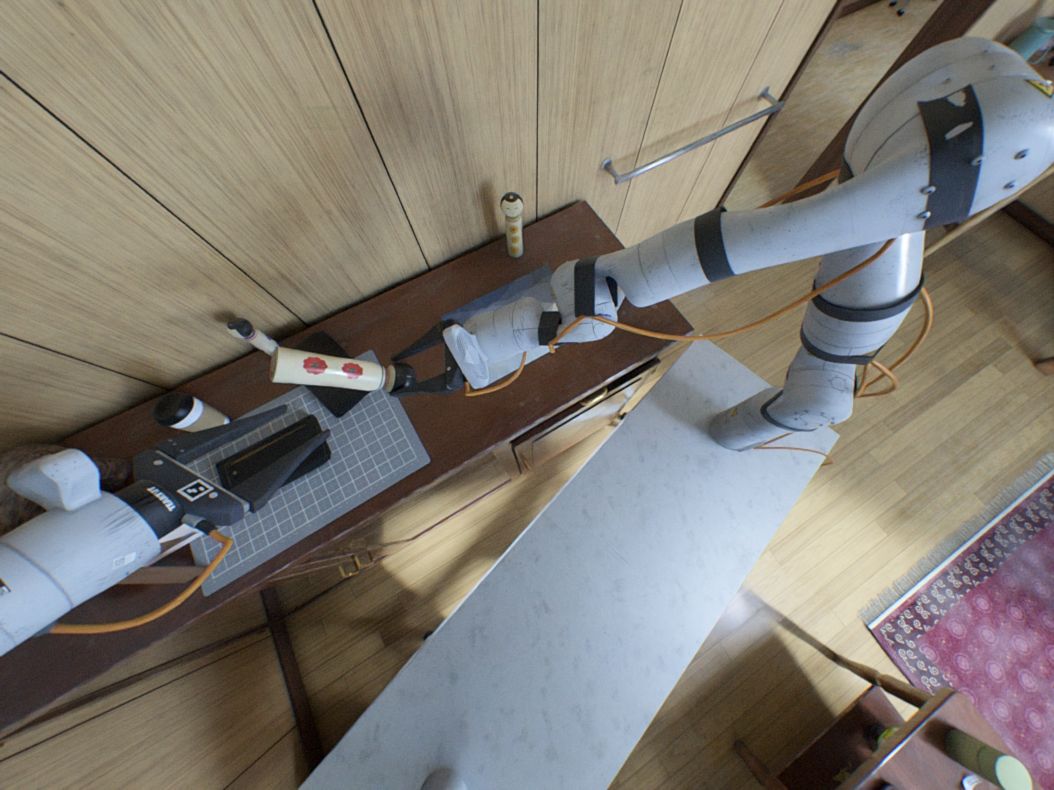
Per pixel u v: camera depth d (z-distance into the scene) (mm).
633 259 378
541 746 659
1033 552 1540
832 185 1983
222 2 397
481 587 747
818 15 877
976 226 2161
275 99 484
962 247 2107
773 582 1503
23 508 564
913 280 365
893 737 1000
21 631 239
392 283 870
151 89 421
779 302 1976
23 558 243
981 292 2000
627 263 382
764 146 2396
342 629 1442
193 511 324
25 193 438
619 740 662
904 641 1427
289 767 1180
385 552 1264
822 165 1882
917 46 1418
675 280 363
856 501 1615
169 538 569
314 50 465
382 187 660
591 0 586
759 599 1481
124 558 280
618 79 732
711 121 994
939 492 1630
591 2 588
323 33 456
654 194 1143
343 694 1369
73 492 267
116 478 687
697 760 1305
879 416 1752
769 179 2293
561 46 620
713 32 759
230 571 647
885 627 1443
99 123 423
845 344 427
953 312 1955
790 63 968
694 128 980
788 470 832
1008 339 1899
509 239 838
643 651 709
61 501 269
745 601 1478
